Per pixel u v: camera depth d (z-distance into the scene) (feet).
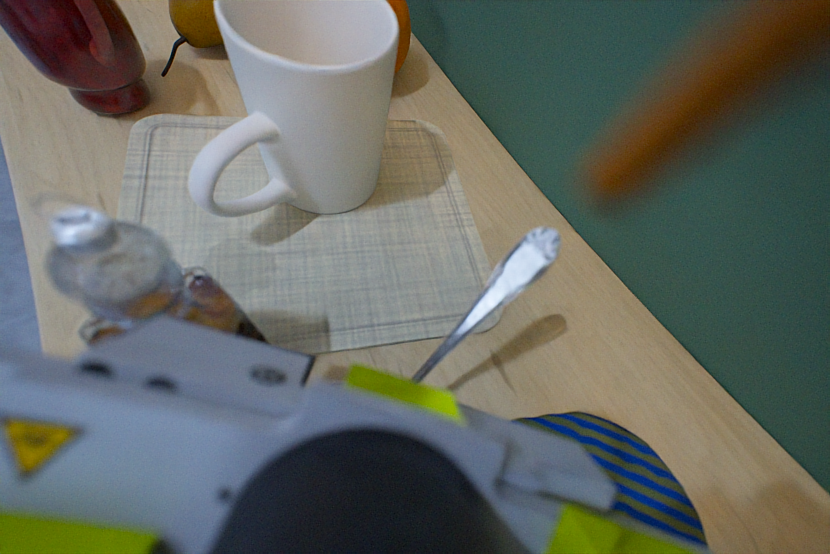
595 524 0.286
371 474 0.225
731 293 0.697
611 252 0.865
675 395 0.739
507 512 0.293
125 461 0.264
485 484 0.288
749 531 0.644
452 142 1.022
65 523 0.265
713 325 0.740
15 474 0.260
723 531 0.638
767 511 0.662
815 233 0.588
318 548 0.181
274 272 0.744
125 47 0.814
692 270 0.736
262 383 0.318
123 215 0.764
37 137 0.839
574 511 0.291
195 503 0.273
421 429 0.276
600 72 0.765
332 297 0.733
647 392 0.734
